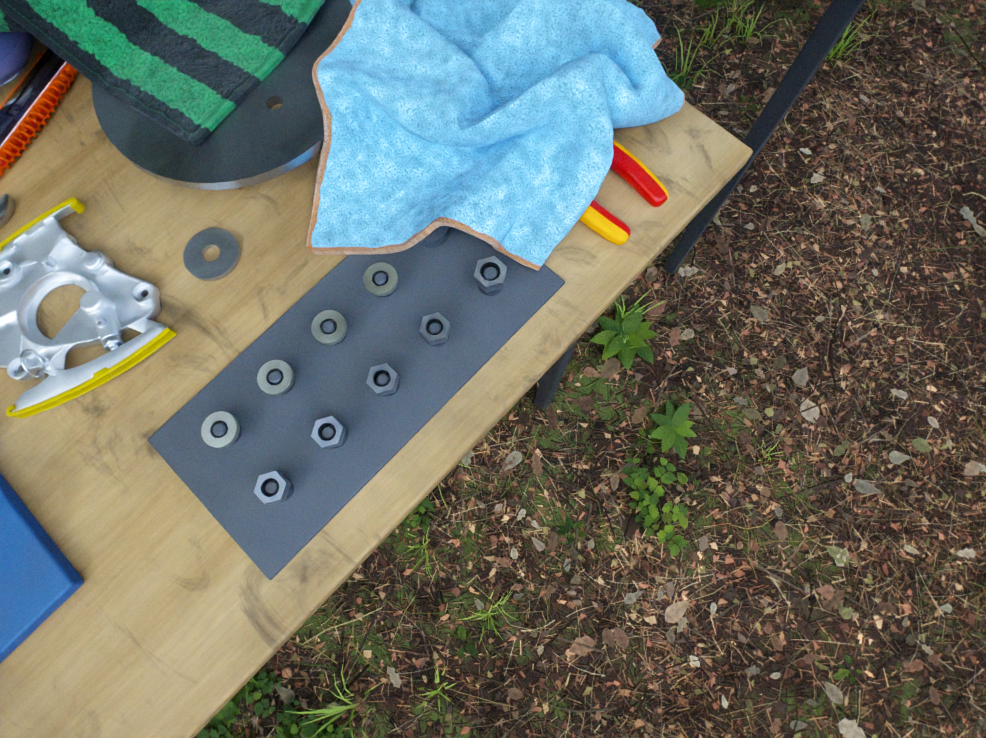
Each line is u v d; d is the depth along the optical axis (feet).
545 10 1.231
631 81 1.215
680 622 3.377
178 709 1.076
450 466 1.185
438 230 1.267
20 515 1.139
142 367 1.251
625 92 1.170
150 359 1.255
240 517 1.152
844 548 3.465
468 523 3.549
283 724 3.267
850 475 3.575
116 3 1.267
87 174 1.379
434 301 1.260
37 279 1.275
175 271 1.308
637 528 3.518
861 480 3.563
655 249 1.294
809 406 3.690
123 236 1.334
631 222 1.312
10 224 1.350
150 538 1.158
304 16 1.289
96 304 1.226
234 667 1.093
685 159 1.350
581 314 1.258
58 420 1.225
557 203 1.228
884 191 4.070
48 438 1.215
